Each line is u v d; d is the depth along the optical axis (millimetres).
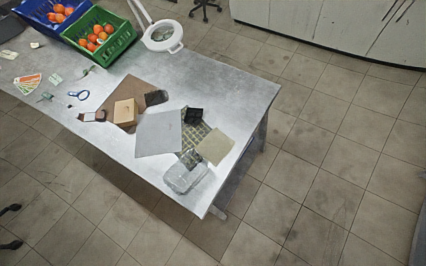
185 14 2892
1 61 1599
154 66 1406
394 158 1830
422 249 1476
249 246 1731
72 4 1732
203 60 1365
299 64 2323
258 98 1201
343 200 1760
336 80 2184
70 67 1512
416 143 1856
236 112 1187
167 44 1091
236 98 1222
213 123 1182
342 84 2158
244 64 2433
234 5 2425
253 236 1754
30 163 2337
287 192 1844
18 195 2212
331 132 1988
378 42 1961
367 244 1635
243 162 1712
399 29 1831
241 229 1786
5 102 2710
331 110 2070
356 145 1911
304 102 2143
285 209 1795
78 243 1943
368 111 2013
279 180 1891
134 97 1327
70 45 1503
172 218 1901
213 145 1123
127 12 3080
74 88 1432
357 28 1947
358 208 1725
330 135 1978
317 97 2143
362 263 1600
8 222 2120
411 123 1922
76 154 2300
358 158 1867
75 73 1483
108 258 1856
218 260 1725
